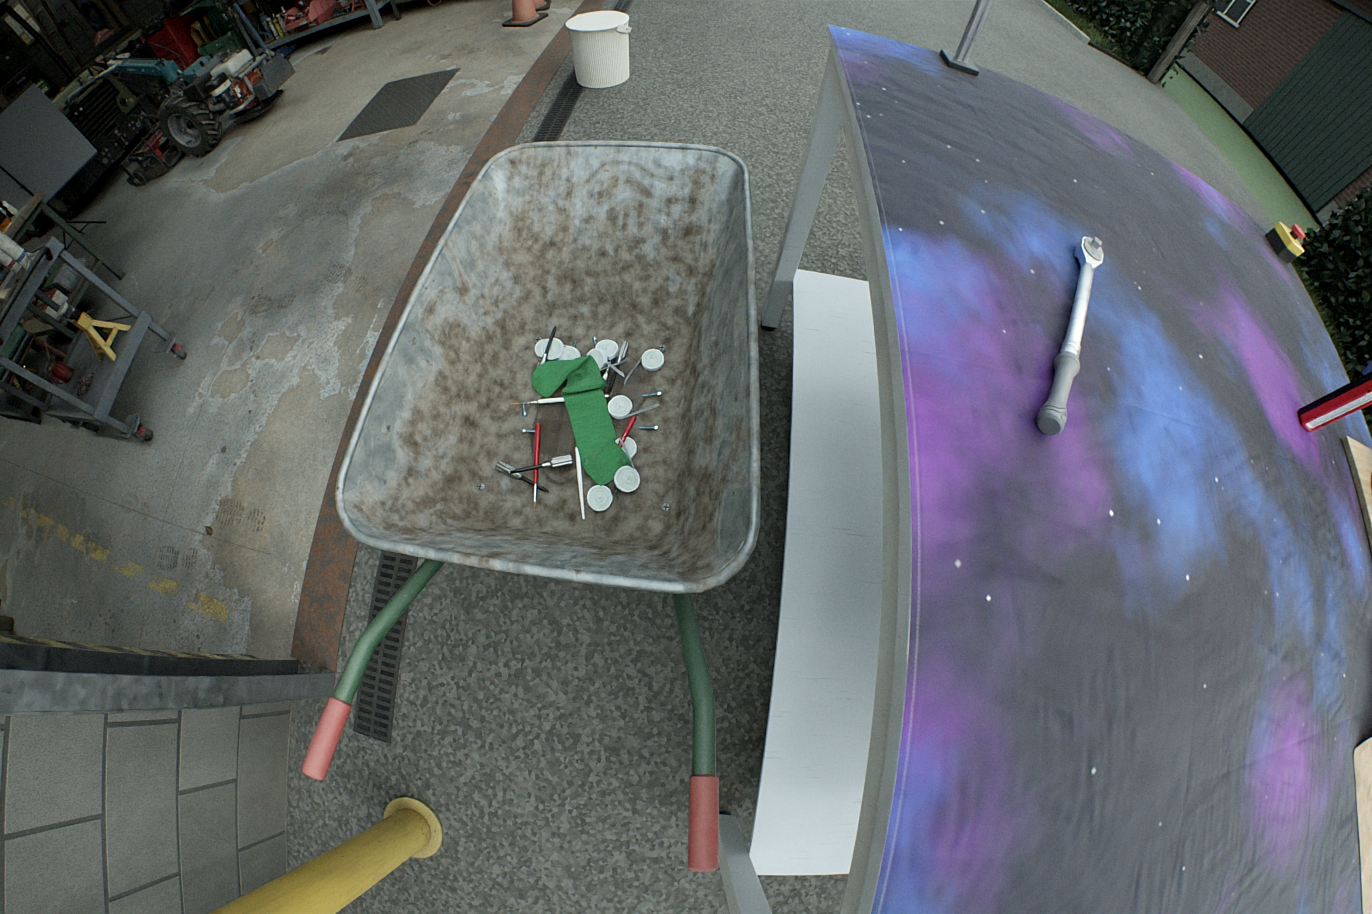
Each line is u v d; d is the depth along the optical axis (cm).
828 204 162.6
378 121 193.4
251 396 134.2
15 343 96.1
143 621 104.3
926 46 237.2
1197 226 46.8
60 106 140.3
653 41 216.6
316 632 108.1
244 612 108.8
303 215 167.6
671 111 184.8
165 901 41.8
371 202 166.8
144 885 38.9
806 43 221.4
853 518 96.8
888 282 37.2
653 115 183.5
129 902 34.0
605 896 88.1
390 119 193.0
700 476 77.1
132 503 119.2
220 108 182.3
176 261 166.0
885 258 38.0
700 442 79.8
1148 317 37.4
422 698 104.4
